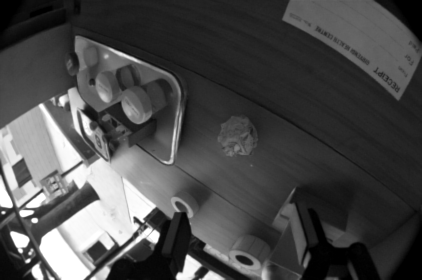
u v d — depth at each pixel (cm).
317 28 15.8
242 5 18.8
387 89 14.0
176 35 25.1
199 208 41.2
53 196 213.7
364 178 19.4
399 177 16.2
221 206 36.7
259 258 32.4
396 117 14.5
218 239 43.7
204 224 43.4
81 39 35.2
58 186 210.5
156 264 9.0
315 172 23.2
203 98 27.7
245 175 29.9
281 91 21.3
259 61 21.1
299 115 21.4
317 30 15.9
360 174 19.5
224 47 22.5
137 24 27.6
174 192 43.6
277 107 22.5
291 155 24.2
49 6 45.9
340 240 25.0
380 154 17.1
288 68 19.7
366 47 13.7
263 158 26.8
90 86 43.8
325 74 17.7
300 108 20.9
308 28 16.3
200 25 22.6
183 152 35.3
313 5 14.8
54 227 411.0
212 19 21.4
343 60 15.9
